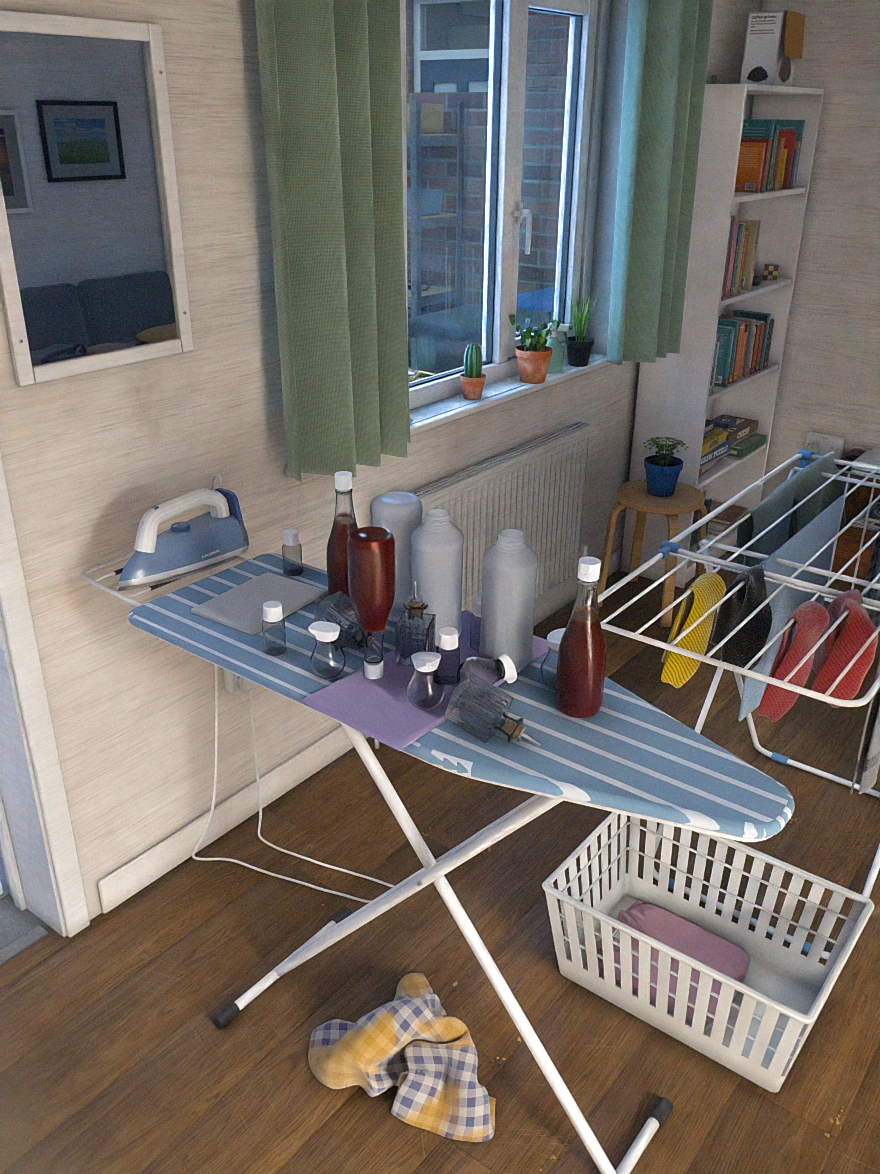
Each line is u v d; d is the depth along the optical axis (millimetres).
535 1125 1856
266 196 2159
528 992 2137
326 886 2426
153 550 1871
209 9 1926
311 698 1500
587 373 3500
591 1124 1858
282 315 2113
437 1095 1883
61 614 2030
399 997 2076
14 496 1875
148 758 2328
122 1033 2035
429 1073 1888
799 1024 1778
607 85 3264
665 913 2283
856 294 3946
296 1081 1936
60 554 1990
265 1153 1802
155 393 2067
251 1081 1936
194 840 2510
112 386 1981
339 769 2860
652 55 2973
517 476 3142
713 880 2246
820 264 3990
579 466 3454
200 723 2434
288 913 2343
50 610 2006
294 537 1875
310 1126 1851
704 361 3599
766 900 2176
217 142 2022
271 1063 1973
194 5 1898
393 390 2337
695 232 3461
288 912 2346
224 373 2199
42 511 1931
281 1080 1938
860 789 2003
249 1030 2043
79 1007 2093
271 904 2369
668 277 3296
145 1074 1948
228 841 2574
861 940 2279
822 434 4205
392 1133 1839
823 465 2509
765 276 4000
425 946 2253
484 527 3067
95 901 2317
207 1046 2008
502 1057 1989
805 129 3814
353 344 2230
